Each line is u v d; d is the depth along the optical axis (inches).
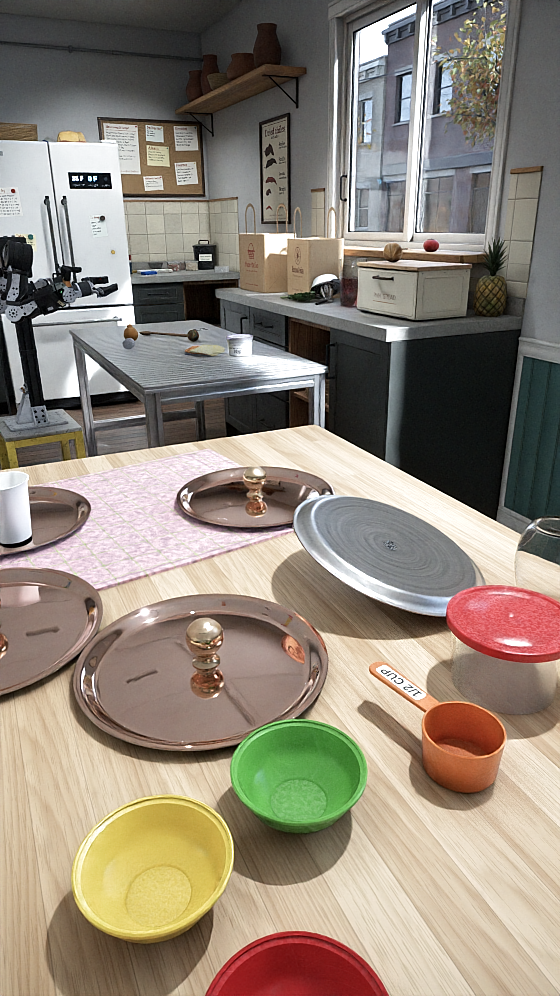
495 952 16.29
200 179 214.43
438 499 42.69
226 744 22.23
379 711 24.34
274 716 24.06
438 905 17.43
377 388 101.36
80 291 102.43
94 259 182.22
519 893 17.71
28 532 37.01
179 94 203.62
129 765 22.07
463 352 101.68
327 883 18.04
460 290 101.63
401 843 19.17
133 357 112.06
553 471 103.74
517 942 16.51
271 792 20.60
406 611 30.53
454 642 28.24
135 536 37.83
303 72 149.19
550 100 92.82
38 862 18.75
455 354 101.18
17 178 167.97
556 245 96.21
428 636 28.67
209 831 18.19
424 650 27.75
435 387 101.80
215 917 17.20
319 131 149.06
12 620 29.52
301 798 20.42
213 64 182.98
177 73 201.37
